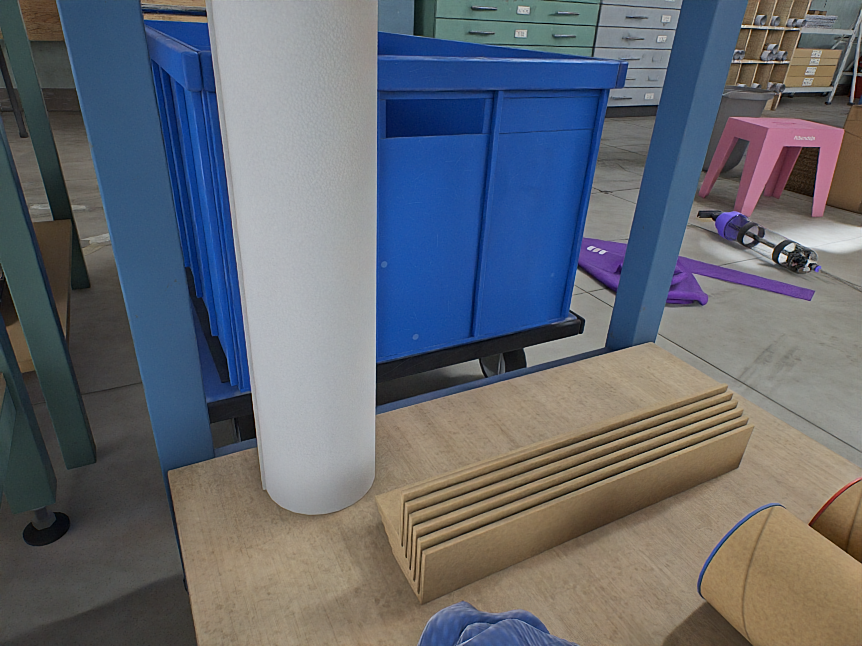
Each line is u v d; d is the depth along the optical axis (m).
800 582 0.311
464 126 0.842
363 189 0.331
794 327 1.093
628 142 2.748
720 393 0.484
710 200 1.881
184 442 0.452
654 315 0.664
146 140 0.350
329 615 0.353
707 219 1.691
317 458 0.397
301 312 0.344
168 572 0.559
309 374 0.365
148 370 0.413
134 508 0.626
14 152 1.970
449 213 0.575
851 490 0.368
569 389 0.582
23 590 0.536
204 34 0.954
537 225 0.635
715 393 0.480
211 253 0.557
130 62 0.330
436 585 0.359
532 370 0.646
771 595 0.316
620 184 2.013
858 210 1.814
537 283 0.674
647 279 0.631
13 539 0.585
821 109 4.313
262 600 0.359
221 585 0.367
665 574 0.392
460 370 0.902
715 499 0.456
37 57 2.582
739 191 1.733
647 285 0.634
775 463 0.499
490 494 0.376
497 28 2.815
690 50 0.538
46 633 0.501
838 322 1.122
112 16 0.317
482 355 0.690
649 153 0.599
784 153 1.884
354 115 0.307
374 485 0.451
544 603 0.367
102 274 1.148
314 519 0.418
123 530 0.600
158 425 0.436
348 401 0.386
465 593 0.371
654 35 3.269
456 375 0.889
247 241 0.335
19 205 0.537
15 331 0.679
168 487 0.463
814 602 0.303
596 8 3.021
